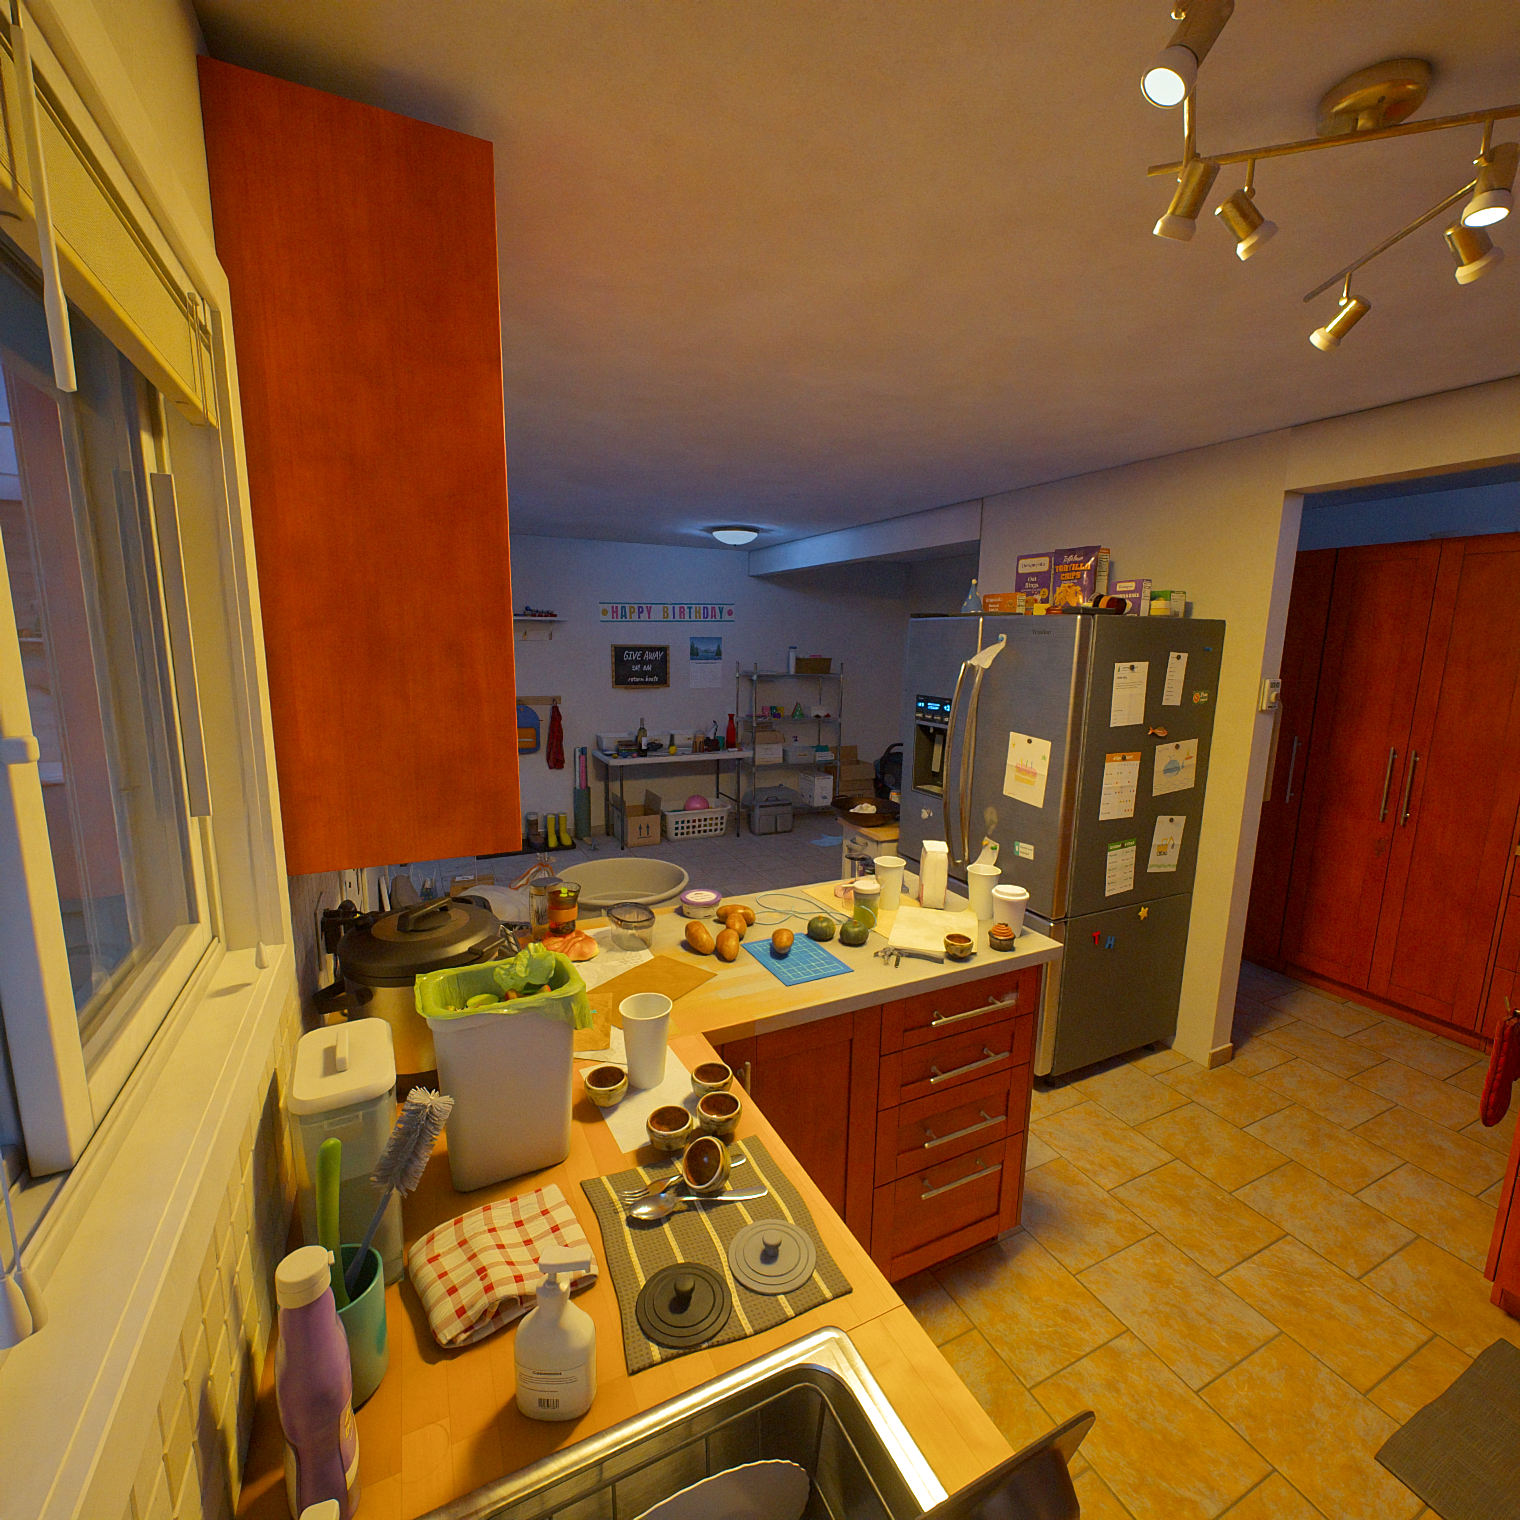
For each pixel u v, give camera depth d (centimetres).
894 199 124.0
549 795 593.4
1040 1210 216.0
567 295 161.2
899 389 218.1
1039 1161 236.3
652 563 600.8
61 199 46.6
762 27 89.5
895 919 197.0
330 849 107.1
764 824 615.5
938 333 177.9
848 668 702.0
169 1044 71.7
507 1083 98.0
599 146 111.8
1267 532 258.3
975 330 175.8
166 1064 70.4
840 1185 166.0
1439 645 302.5
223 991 84.8
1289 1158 239.8
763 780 679.9
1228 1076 284.6
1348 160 112.1
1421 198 121.3
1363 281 149.1
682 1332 78.5
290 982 99.6
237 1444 64.0
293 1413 57.8
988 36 90.3
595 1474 66.7
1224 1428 156.7
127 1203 53.4
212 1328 59.3
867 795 694.9
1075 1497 43.2
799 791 689.4
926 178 118.2
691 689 633.7
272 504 97.5
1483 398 204.6
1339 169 114.3
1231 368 197.2
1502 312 161.8
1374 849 327.3
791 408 237.9
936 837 309.4
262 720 93.2
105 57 51.9
